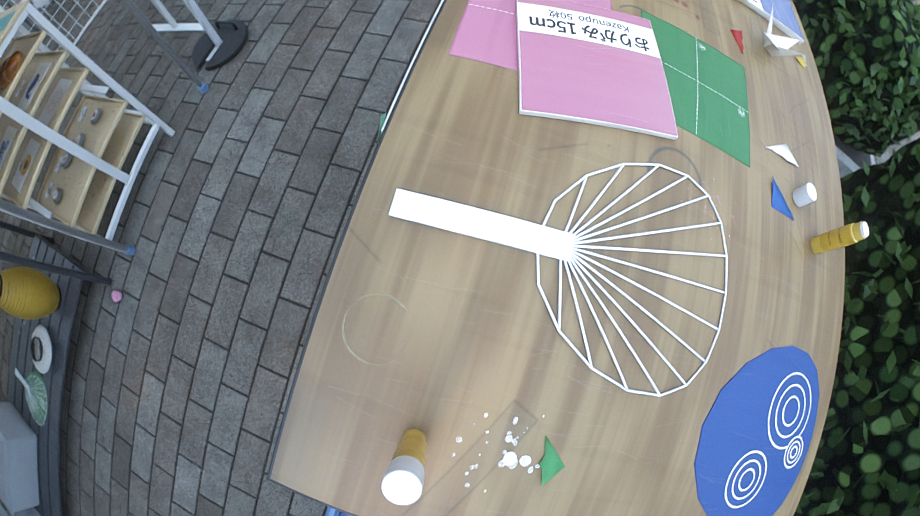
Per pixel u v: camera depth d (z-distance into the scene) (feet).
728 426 0.798
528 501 0.789
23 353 2.677
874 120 1.368
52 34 1.559
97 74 2.230
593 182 0.948
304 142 3.498
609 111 0.968
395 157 0.968
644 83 0.989
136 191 3.458
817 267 0.884
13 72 1.385
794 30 1.073
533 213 0.933
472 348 0.870
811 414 0.778
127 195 3.148
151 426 2.939
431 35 1.051
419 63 1.029
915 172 0.789
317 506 2.814
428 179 0.954
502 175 0.954
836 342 0.825
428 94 1.006
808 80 1.053
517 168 0.957
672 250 0.908
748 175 0.952
